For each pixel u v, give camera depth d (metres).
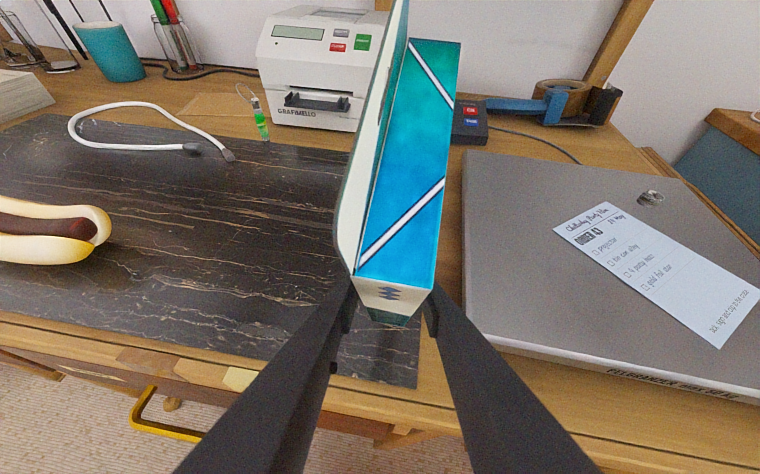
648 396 0.211
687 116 0.643
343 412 0.218
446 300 0.074
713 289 0.241
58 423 0.887
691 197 0.341
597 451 0.186
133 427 0.262
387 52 0.065
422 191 0.076
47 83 0.572
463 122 0.469
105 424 0.891
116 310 0.236
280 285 0.261
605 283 0.242
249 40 0.674
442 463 0.866
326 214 0.334
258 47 0.408
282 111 0.465
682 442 0.192
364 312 0.246
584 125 0.526
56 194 0.334
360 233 0.070
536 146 0.487
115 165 0.382
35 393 0.941
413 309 0.099
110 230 0.272
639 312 0.223
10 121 0.455
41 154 0.391
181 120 0.488
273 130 0.479
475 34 0.595
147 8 0.660
